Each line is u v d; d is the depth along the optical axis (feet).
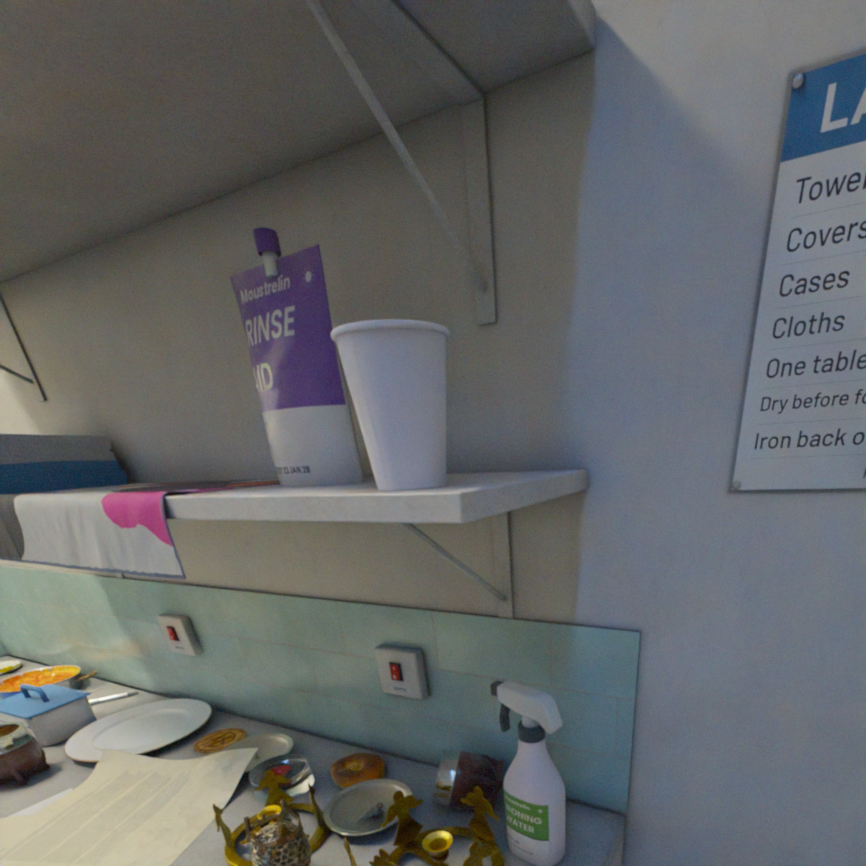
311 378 1.627
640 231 1.504
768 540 1.732
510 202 1.611
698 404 1.640
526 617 2.302
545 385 1.815
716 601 1.901
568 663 2.291
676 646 2.052
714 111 1.328
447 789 2.461
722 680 2.034
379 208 1.786
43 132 1.574
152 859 2.419
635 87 1.371
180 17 1.197
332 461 1.741
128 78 1.376
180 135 1.626
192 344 2.418
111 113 1.507
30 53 1.275
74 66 1.324
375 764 2.895
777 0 1.201
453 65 1.381
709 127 1.345
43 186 1.871
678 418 1.682
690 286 1.512
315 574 2.771
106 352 2.690
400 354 1.174
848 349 1.418
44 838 2.592
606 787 2.533
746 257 1.430
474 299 1.787
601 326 1.658
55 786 3.029
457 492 1.182
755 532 1.738
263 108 1.523
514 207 1.613
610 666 2.203
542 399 1.841
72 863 2.416
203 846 2.488
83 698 3.588
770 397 1.543
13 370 3.105
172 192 1.963
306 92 1.467
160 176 1.850
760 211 1.375
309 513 1.406
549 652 2.309
